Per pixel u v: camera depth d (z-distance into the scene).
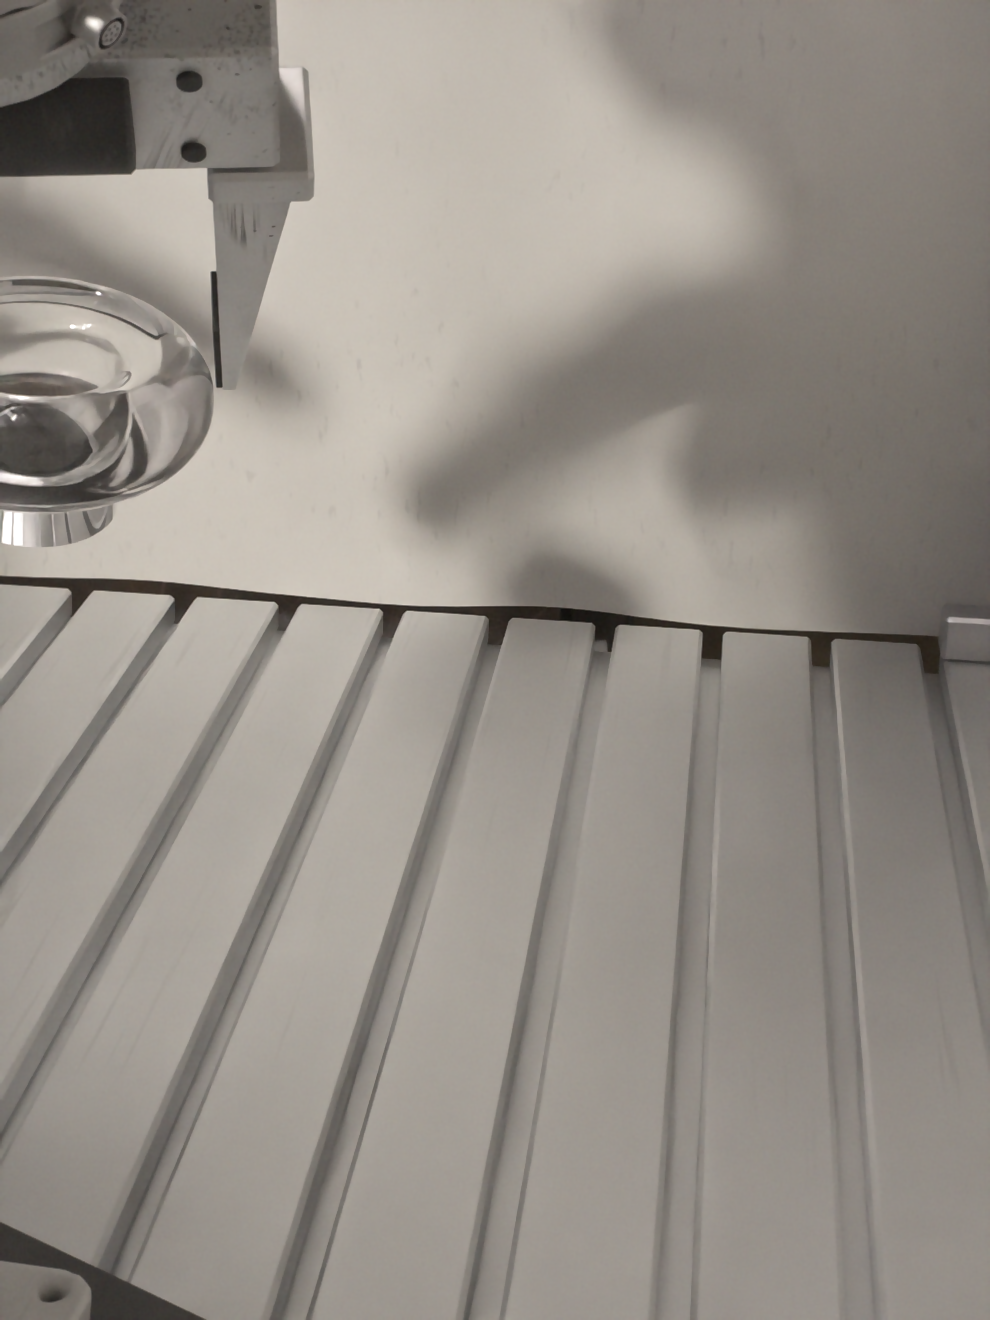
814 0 0.848
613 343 0.908
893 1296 0.536
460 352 0.911
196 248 0.912
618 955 0.682
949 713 0.876
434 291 0.902
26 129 0.535
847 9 0.848
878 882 0.730
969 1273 0.545
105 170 0.547
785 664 0.900
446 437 0.923
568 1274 0.540
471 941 0.687
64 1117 0.595
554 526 0.939
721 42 0.858
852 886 0.729
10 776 0.785
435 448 0.925
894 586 0.927
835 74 0.857
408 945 0.709
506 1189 0.592
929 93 0.858
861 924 0.704
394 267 0.900
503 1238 0.572
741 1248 0.551
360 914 0.701
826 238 0.878
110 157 0.542
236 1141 0.587
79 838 0.743
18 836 0.754
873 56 0.854
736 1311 0.529
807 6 0.849
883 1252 0.551
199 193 0.904
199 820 0.758
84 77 0.535
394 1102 0.606
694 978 0.695
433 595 0.947
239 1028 0.638
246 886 0.716
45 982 0.658
